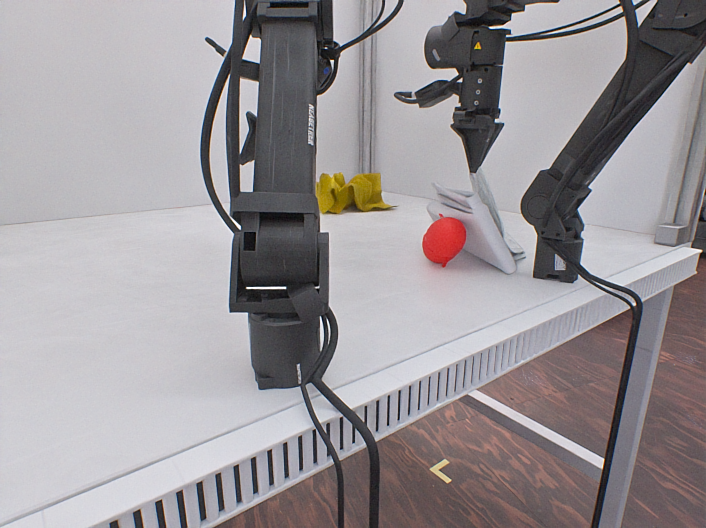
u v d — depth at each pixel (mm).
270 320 367
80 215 1095
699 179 813
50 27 978
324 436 321
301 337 369
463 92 680
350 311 536
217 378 393
